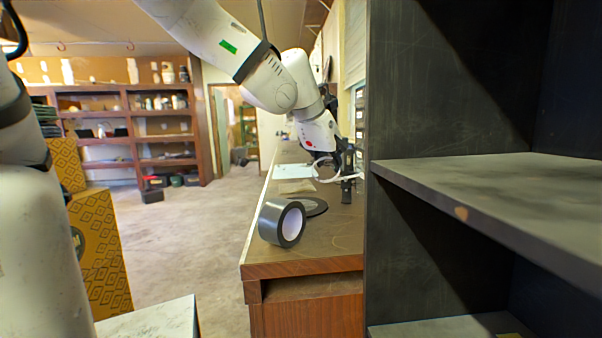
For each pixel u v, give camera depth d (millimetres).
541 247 142
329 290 559
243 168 6544
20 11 2804
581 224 155
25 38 269
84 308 289
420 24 390
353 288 563
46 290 247
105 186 5059
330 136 558
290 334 549
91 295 1238
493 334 467
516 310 502
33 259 235
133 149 4440
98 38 3724
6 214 215
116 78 4736
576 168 310
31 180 244
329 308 546
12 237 219
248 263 505
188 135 4497
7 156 292
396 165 372
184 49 4408
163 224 2980
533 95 433
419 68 403
